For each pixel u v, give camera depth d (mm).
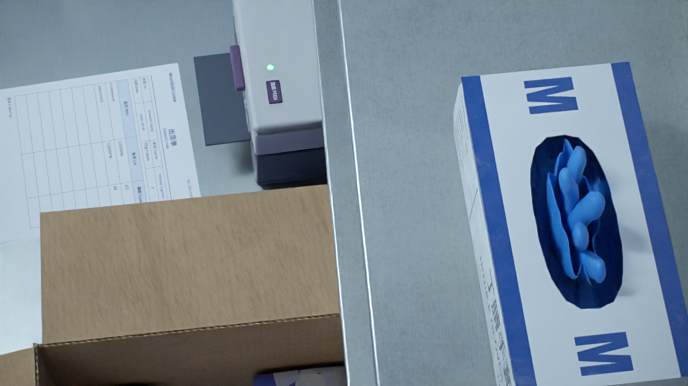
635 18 1193
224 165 1911
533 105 1080
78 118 1931
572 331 1010
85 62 1966
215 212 1616
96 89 1950
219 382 1698
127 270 1573
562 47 1180
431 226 1112
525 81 1088
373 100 1154
